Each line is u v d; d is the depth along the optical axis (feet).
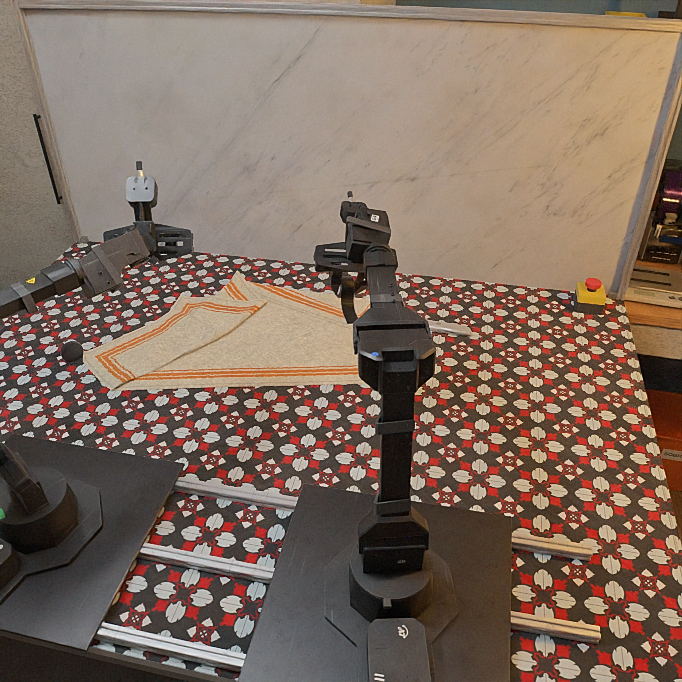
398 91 5.081
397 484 2.893
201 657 3.106
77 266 3.103
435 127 5.188
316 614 3.263
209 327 5.248
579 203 5.305
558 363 4.985
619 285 5.635
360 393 4.727
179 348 5.126
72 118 5.814
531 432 4.397
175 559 3.549
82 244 6.551
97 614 3.262
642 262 6.865
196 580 3.516
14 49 6.370
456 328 5.266
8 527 3.401
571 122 4.941
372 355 2.603
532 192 5.335
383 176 5.529
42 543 3.503
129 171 6.019
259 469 4.152
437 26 4.740
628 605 3.371
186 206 6.117
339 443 4.331
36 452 4.156
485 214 5.537
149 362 4.973
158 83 5.451
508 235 5.607
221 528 3.789
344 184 5.648
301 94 5.256
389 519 2.975
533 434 4.382
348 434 4.397
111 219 6.386
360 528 3.042
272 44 5.066
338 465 4.176
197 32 5.129
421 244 5.836
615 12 6.461
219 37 5.118
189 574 3.545
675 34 4.437
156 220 6.281
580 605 3.377
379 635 2.989
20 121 6.850
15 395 4.726
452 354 5.083
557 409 4.576
